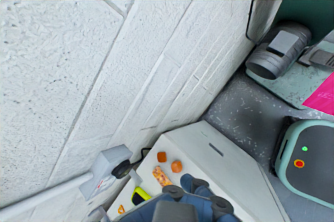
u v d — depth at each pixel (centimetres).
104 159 32.8
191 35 32.1
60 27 13.7
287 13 50.2
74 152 27.0
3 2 10.4
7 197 21.8
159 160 48.2
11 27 11.4
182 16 26.1
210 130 103.1
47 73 15.4
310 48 92.5
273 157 101.7
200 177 43.1
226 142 100.2
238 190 47.3
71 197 37.5
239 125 120.1
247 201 44.4
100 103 24.0
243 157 91.7
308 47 96.3
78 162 30.0
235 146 106.9
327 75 92.3
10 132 16.3
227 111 124.2
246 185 55.0
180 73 40.2
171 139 49.3
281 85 102.8
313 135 80.4
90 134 27.2
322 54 88.5
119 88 25.3
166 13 22.6
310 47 92.5
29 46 12.9
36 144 19.8
